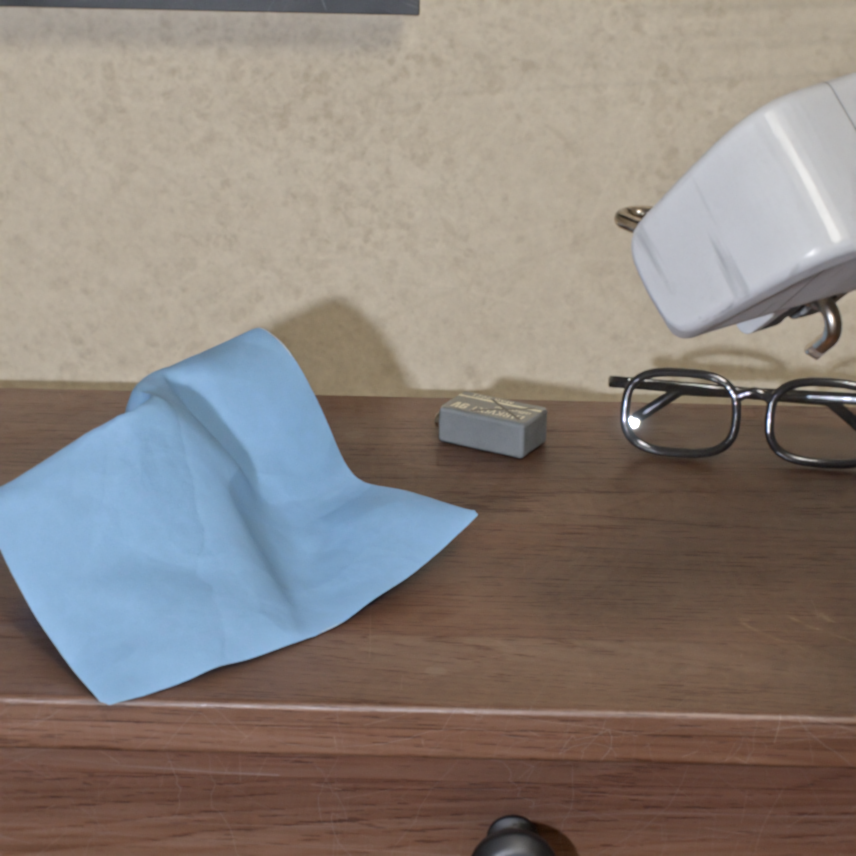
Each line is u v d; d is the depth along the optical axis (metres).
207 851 0.822
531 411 0.984
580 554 0.879
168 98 1.048
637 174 1.057
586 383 1.097
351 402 1.042
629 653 0.796
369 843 0.819
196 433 0.846
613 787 0.808
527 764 0.805
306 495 0.897
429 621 0.818
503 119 1.048
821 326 1.083
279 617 0.804
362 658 0.789
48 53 1.041
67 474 0.810
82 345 1.094
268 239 1.072
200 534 0.818
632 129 1.049
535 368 1.094
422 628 0.813
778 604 0.838
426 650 0.796
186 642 0.777
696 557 0.878
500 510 0.921
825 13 1.027
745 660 0.792
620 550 0.883
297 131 1.052
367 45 1.037
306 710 0.756
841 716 0.755
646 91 1.042
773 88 1.040
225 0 1.028
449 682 0.772
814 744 0.757
